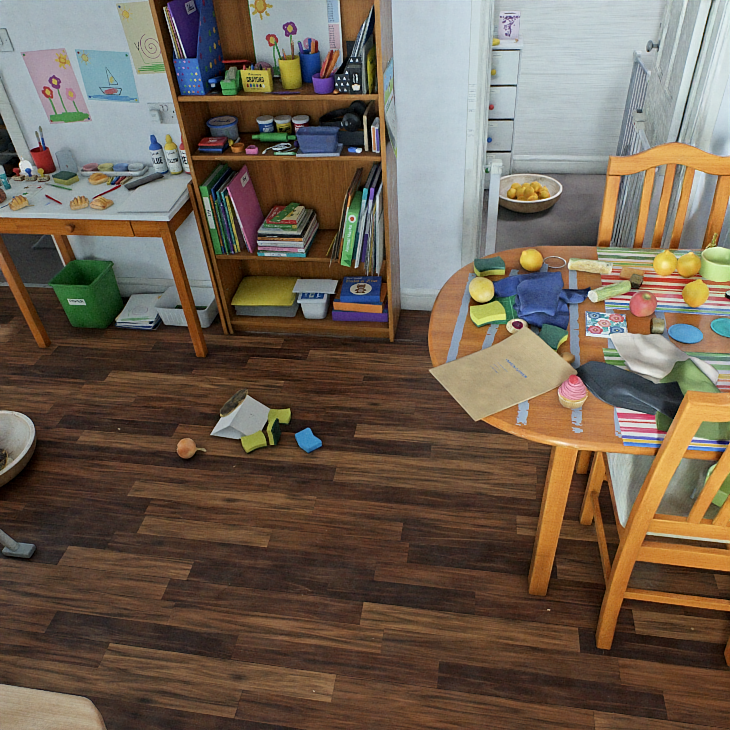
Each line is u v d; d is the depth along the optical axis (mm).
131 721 1704
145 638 1884
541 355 1594
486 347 1665
